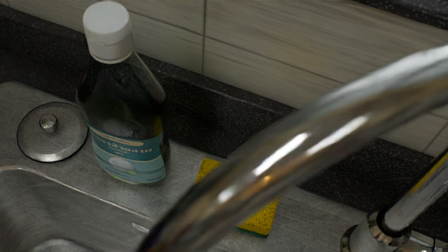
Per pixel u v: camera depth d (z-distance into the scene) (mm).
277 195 172
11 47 622
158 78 552
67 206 592
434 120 465
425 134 487
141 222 540
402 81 168
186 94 557
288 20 432
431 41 392
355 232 489
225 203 172
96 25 349
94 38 351
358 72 452
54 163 550
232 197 171
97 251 697
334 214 537
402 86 167
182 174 552
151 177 516
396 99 166
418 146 506
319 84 486
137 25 519
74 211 597
